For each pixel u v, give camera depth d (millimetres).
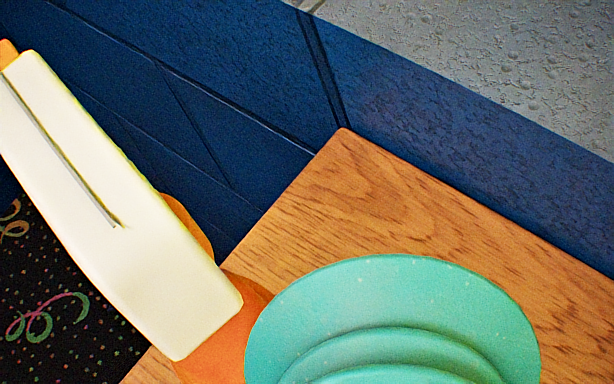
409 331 74
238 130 600
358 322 79
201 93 588
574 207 342
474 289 79
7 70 200
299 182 432
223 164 716
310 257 408
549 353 353
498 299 79
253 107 533
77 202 175
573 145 304
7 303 1527
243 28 436
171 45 545
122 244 170
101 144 181
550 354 353
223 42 474
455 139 371
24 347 1466
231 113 578
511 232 388
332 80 413
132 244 171
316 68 414
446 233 396
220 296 188
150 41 570
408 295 78
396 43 347
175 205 219
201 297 184
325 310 80
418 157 417
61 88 193
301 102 467
